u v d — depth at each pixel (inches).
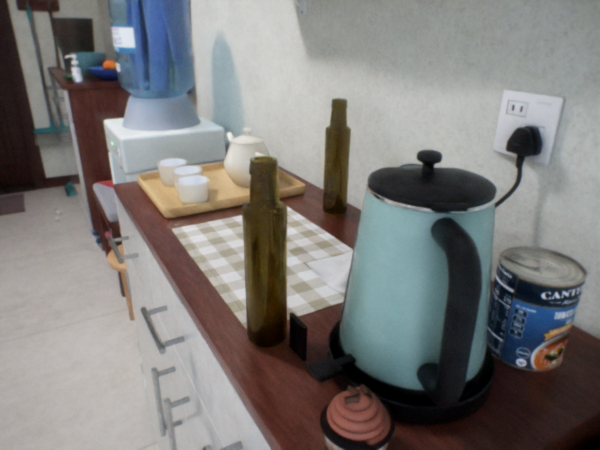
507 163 25.95
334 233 33.41
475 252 13.46
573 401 18.68
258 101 52.42
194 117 58.34
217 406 23.68
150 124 55.01
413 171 17.55
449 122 28.99
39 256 101.26
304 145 45.29
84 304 84.26
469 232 15.65
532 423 17.64
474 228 15.70
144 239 33.63
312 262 29.17
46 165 140.50
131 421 59.72
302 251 30.65
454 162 29.26
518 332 19.88
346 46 36.56
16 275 93.64
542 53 23.02
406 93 31.78
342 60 37.36
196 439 30.78
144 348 46.59
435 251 15.70
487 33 25.48
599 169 21.72
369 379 18.18
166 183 41.76
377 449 14.99
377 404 15.53
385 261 16.57
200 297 25.51
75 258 100.54
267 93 50.09
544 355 19.92
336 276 26.72
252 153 40.74
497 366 20.56
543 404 18.52
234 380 19.97
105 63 93.98
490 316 21.21
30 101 132.59
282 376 19.87
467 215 15.45
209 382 24.22
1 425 58.96
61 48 105.67
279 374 19.98
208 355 23.26
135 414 60.78
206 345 23.29
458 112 28.24
